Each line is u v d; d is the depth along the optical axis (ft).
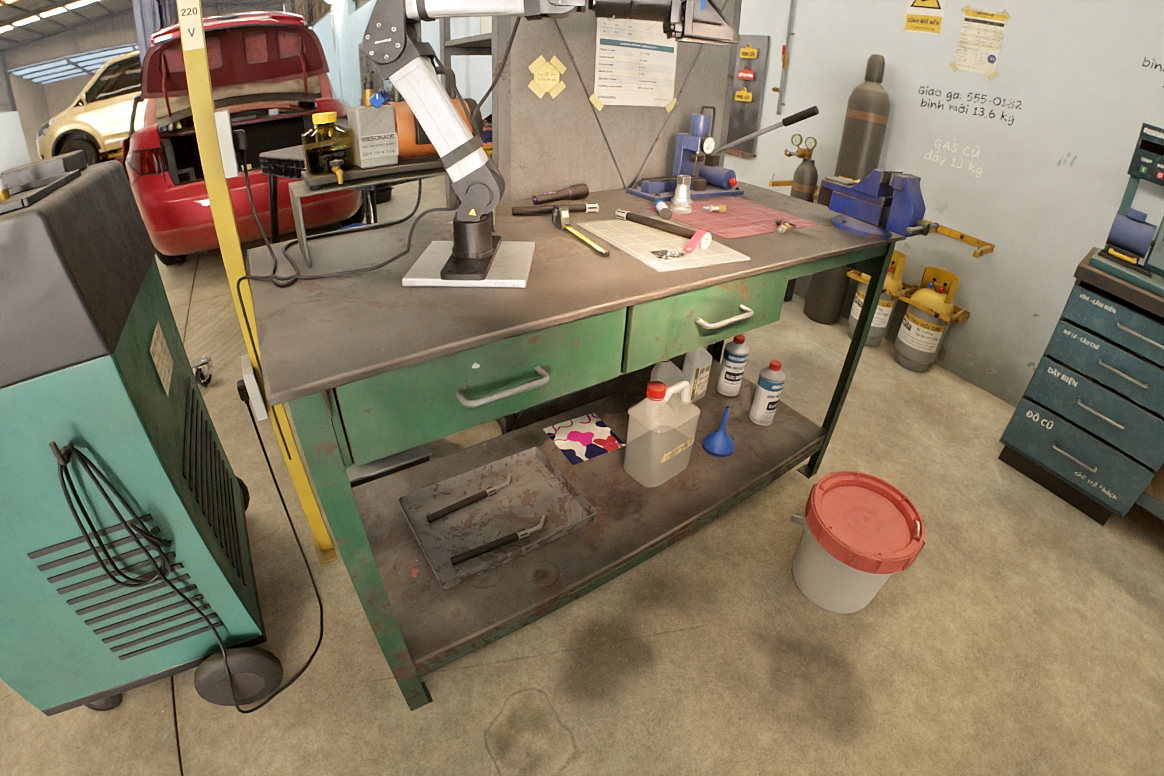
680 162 4.505
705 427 5.279
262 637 3.129
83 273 1.767
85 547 2.135
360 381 1.886
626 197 4.300
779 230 3.553
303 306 2.300
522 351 2.266
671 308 2.688
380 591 2.506
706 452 4.940
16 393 1.669
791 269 3.261
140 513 2.270
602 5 1.987
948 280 7.111
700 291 2.758
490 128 16.767
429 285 2.494
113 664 2.495
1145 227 3.758
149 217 8.593
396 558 3.753
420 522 4.064
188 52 2.211
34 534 1.929
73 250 1.707
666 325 2.729
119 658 2.496
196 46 2.220
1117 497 4.181
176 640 2.707
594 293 2.473
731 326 3.083
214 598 2.768
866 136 7.088
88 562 2.174
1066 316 4.406
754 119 9.466
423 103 2.234
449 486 4.398
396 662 2.873
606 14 2.037
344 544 2.231
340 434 1.982
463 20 18.241
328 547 4.417
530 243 2.973
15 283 1.502
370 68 31.336
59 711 2.351
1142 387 3.794
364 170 2.705
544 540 3.894
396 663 2.878
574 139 4.337
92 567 2.188
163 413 2.535
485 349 2.150
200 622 2.764
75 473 1.974
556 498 4.366
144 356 2.419
